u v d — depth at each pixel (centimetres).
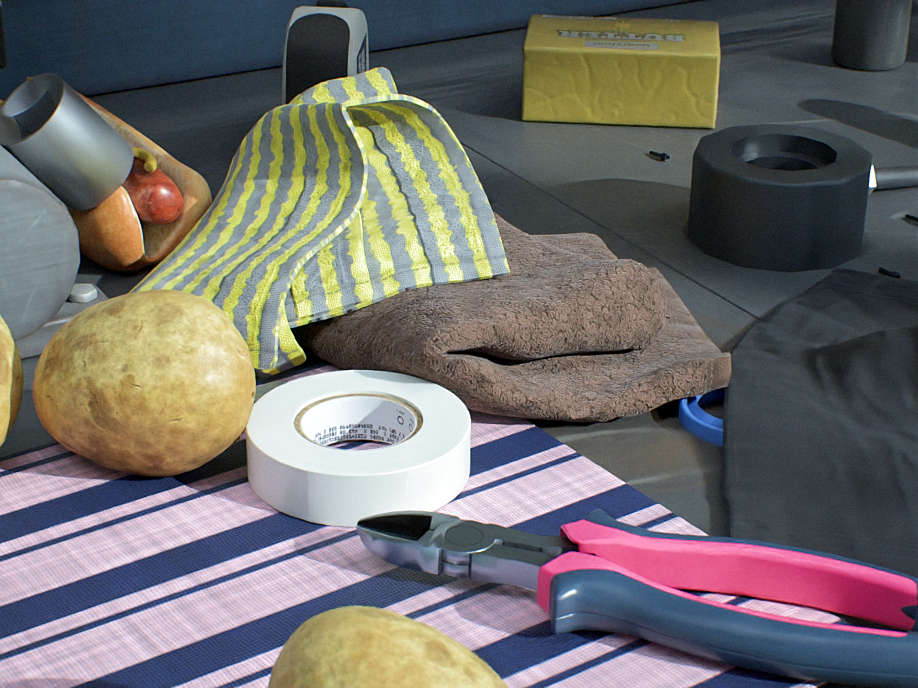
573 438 68.5
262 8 104.7
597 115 98.4
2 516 62.6
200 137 96.3
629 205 88.8
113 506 63.3
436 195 75.0
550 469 65.9
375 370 69.0
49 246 71.0
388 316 69.4
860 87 104.9
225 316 63.2
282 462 62.2
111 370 61.6
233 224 77.5
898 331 71.6
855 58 107.3
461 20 111.5
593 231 85.9
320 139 76.7
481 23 112.3
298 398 66.2
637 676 55.2
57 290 71.9
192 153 94.2
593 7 115.9
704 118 98.0
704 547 58.3
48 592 58.7
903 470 65.0
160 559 60.4
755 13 117.7
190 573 59.7
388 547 58.9
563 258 73.8
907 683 54.2
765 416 68.2
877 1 105.6
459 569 58.5
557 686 54.7
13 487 64.3
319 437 66.6
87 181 77.4
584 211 88.0
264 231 76.2
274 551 60.9
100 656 55.7
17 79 99.1
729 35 113.4
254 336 70.8
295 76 90.3
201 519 62.6
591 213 87.8
